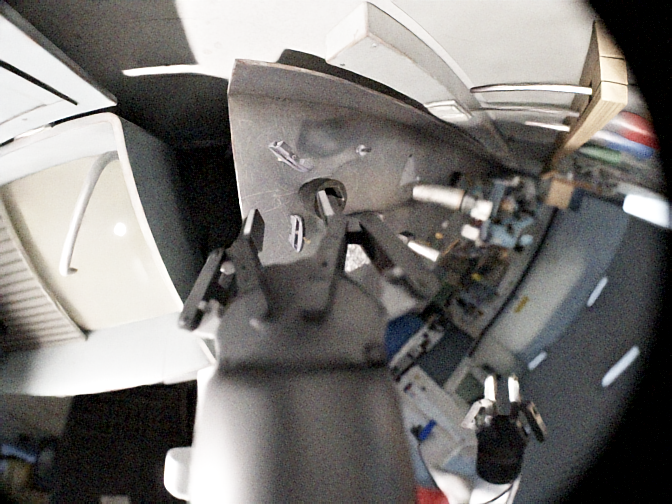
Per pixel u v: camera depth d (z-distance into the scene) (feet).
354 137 1.058
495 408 0.406
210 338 0.303
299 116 0.860
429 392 7.266
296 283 0.263
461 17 0.181
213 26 0.367
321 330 0.202
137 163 0.603
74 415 1.990
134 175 0.571
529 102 0.371
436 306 6.706
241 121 0.758
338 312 0.211
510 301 16.947
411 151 1.362
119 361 1.069
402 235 0.971
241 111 0.737
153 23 0.284
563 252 9.963
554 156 0.500
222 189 3.489
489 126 0.872
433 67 0.435
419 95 0.644
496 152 1.484
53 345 0.962
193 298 0.297
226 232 3.908
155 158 0.832
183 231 1.260
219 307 0.303
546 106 0.318
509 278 17.190
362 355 0.174
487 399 0.439
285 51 0.556
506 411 9.614
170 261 0.847
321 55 0.583
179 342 1.337
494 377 0.468
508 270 17.312
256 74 0.528
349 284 0.235
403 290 0.221
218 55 0.538
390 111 0.919
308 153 0.974
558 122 0.358
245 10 0.320
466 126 0.942
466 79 0.524
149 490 1.702
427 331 10.569
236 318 0.248
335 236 0.304
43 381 0.651
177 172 1.347
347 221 0.328
